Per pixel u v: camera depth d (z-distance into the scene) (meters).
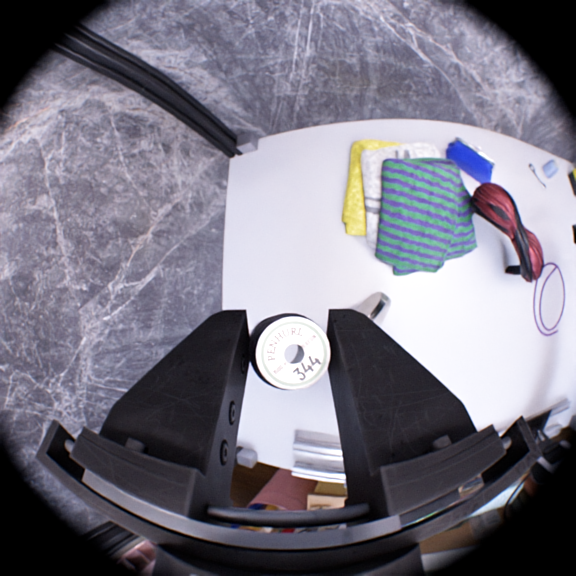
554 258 0.227
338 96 0.345
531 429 0.173
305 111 0.400
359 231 0.394
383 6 0.095
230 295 0.508
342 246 0.424
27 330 0.124
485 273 0.319
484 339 0.312
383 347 0.074
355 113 0.391
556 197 0.205
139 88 0.228
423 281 0.367
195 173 0.420
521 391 0.246
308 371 0.077
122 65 0.153
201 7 0.106
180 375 0.063
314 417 0.425
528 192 0.259
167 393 0.056
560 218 0.205
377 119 0.399
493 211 0.218
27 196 0.114
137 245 0.305
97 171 0.219
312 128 0.455
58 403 0.143
